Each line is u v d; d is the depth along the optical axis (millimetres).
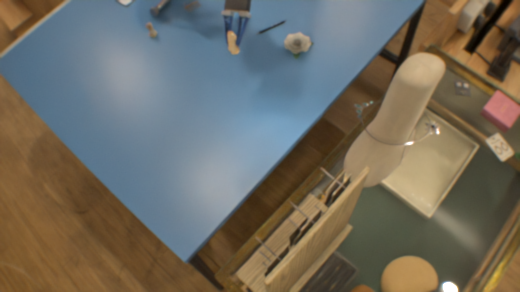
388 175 968
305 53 1490
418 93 695
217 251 1886
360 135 972
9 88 2430
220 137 1348
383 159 897
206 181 1280
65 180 2098
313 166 2055
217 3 1641
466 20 1121
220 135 1352
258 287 867
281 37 1533
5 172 2144
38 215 2012
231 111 1392
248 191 1257
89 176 2100
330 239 840
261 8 1612
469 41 1211
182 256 1175
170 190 1272
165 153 1333
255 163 1298
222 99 1417
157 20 1619
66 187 2078
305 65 1465
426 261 879
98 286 1832
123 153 1343
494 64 1106
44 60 1570
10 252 1924
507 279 1731
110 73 1506
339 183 665
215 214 1229
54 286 1837
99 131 1389
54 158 2164
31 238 1955
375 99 2216
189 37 1562
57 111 1443
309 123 1354
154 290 1815
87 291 1823
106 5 1692
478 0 1130
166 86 1458
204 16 1610
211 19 1600
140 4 1675
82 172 2114
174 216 1233
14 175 2131
